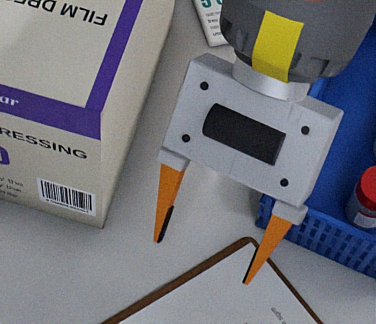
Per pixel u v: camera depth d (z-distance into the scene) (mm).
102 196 823
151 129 957
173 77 998
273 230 672
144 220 895
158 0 867
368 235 814
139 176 923
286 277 875
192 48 1023
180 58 1013
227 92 659
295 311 849
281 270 879
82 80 714
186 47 1023
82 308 832
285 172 652
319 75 626
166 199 698
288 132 647
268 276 868
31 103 716
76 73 717
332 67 624
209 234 894
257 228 903
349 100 1002
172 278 861
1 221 874
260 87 638
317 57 613
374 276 881
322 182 938
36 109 722
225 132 650
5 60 716
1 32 731
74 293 840
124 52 739
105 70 722
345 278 880
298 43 606
